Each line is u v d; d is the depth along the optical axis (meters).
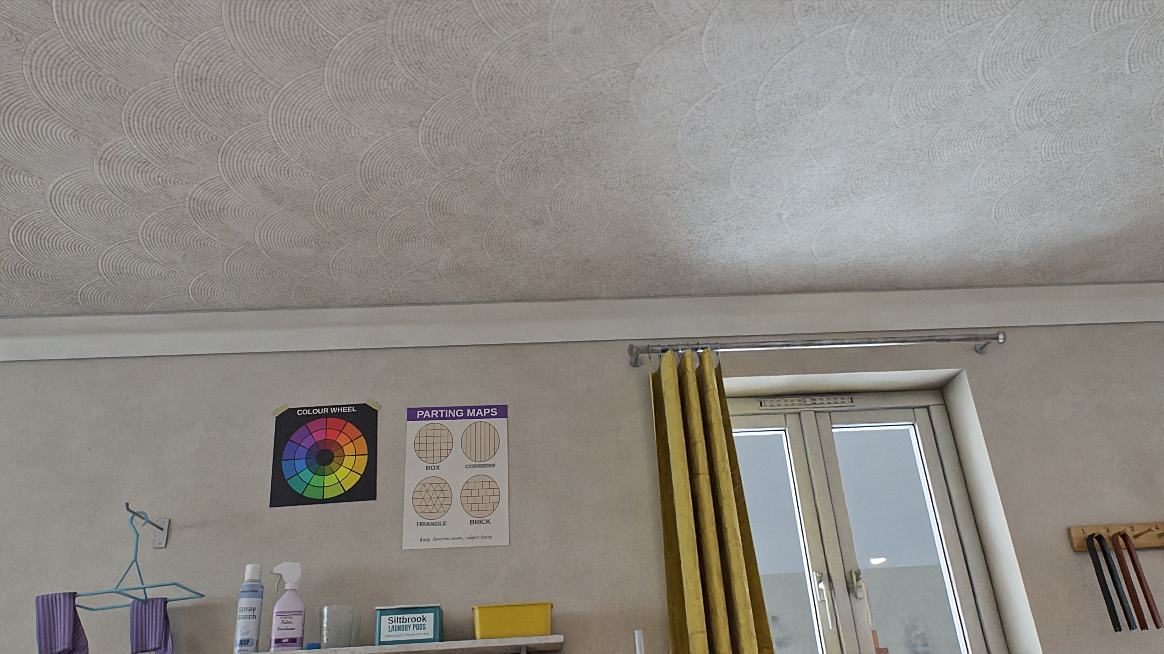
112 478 2.462
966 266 2.643
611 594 2.394
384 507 2.466
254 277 2.439
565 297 2.664
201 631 2.298
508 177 2.087
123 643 2.276
